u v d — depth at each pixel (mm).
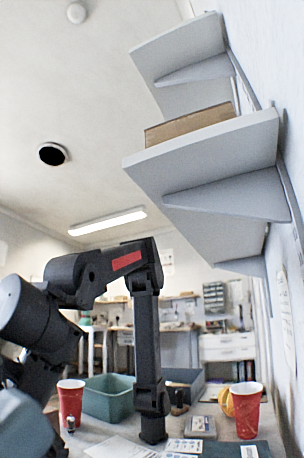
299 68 138
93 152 2048
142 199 2903
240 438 338
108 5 920
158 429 374
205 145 254
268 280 690
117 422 459
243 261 766
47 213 3182
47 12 904
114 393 645
